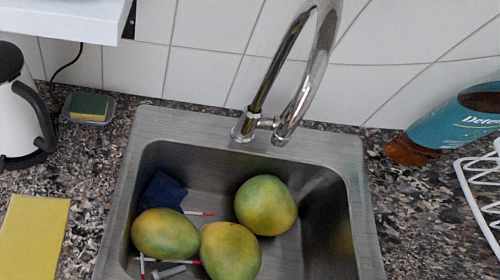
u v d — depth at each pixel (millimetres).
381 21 640
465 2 623
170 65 793
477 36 658
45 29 329
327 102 784
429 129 703
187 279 828
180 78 816
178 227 763
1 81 617
